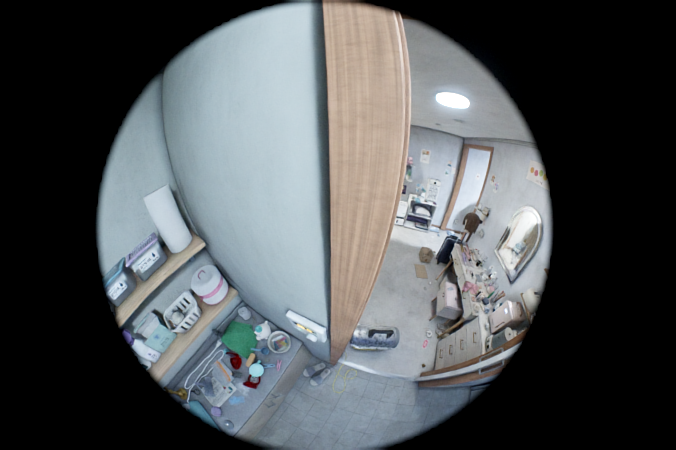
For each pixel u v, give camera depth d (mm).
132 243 237
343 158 92
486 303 699
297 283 247
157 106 178
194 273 494
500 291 690
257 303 602
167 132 245
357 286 157
